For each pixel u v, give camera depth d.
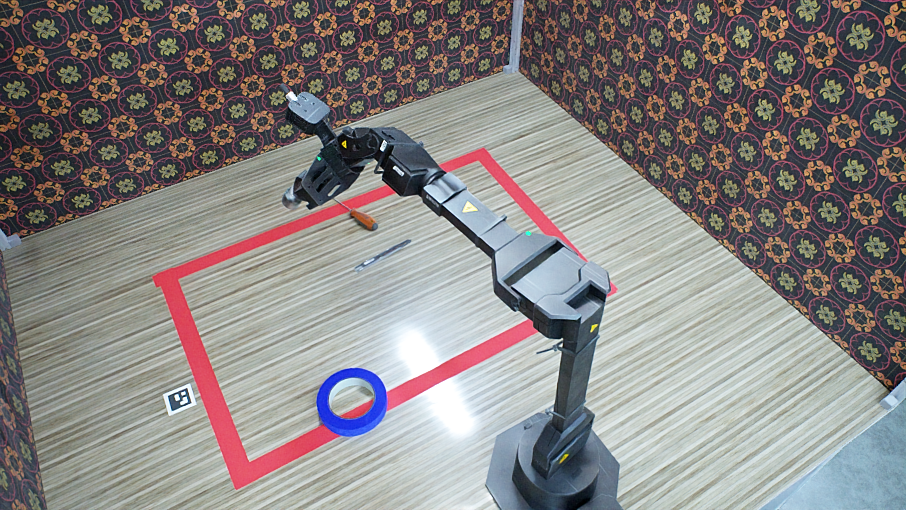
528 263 0.743
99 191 1.388
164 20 1.223
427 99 1.690
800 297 1.221
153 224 1.391
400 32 1.519
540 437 0.884
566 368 0.769
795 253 1.191
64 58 1.174
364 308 1.244
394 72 1.588
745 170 1.218
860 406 1.105
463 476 1.026
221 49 1.320
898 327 1.061
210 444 1.060
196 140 1.429
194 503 0.996
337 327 1.215
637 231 1.379
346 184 0.936
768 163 1.164
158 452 1.051
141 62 1.253
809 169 1.094
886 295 1.058
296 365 1.160
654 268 1.311
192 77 1.328
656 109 1.363
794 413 1.097
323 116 0.881
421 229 1.382
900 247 1.003
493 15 1.629
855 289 1.106
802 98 1.052
